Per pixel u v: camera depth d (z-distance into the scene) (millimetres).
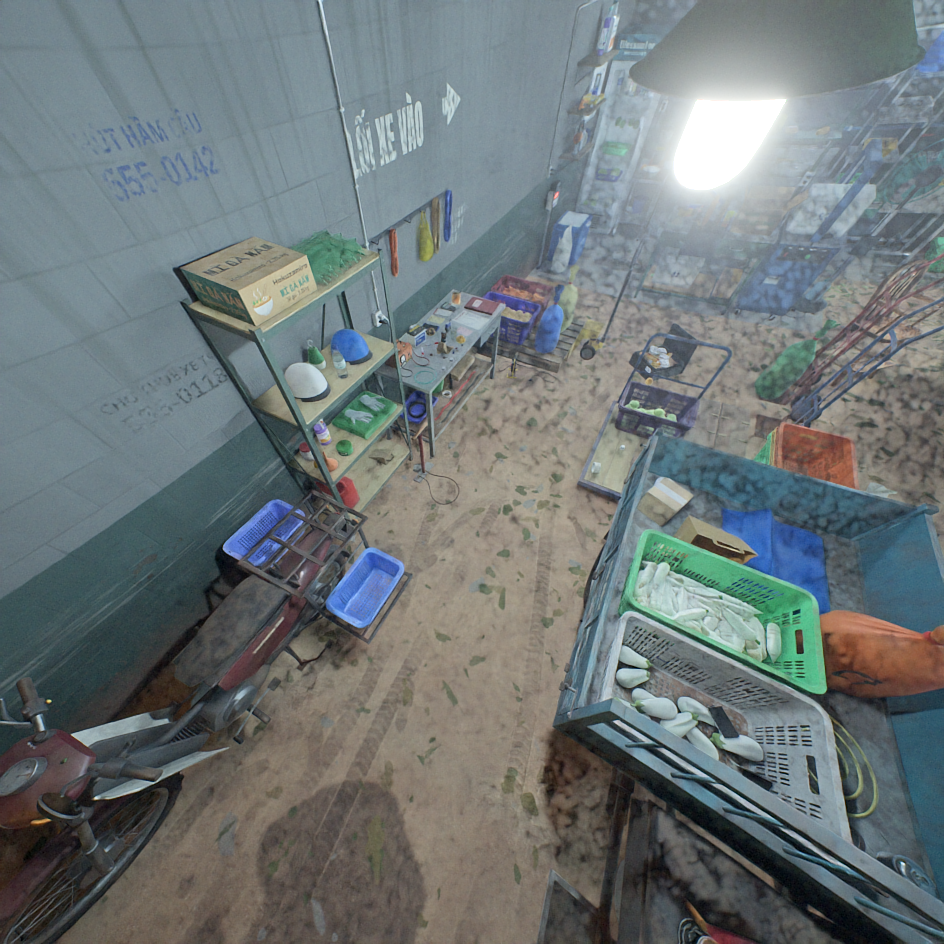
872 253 5953
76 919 1840
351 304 2592
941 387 4202
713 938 1303
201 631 1836
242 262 1656
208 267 1614
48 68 1270
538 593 2770
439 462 3519
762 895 1361
